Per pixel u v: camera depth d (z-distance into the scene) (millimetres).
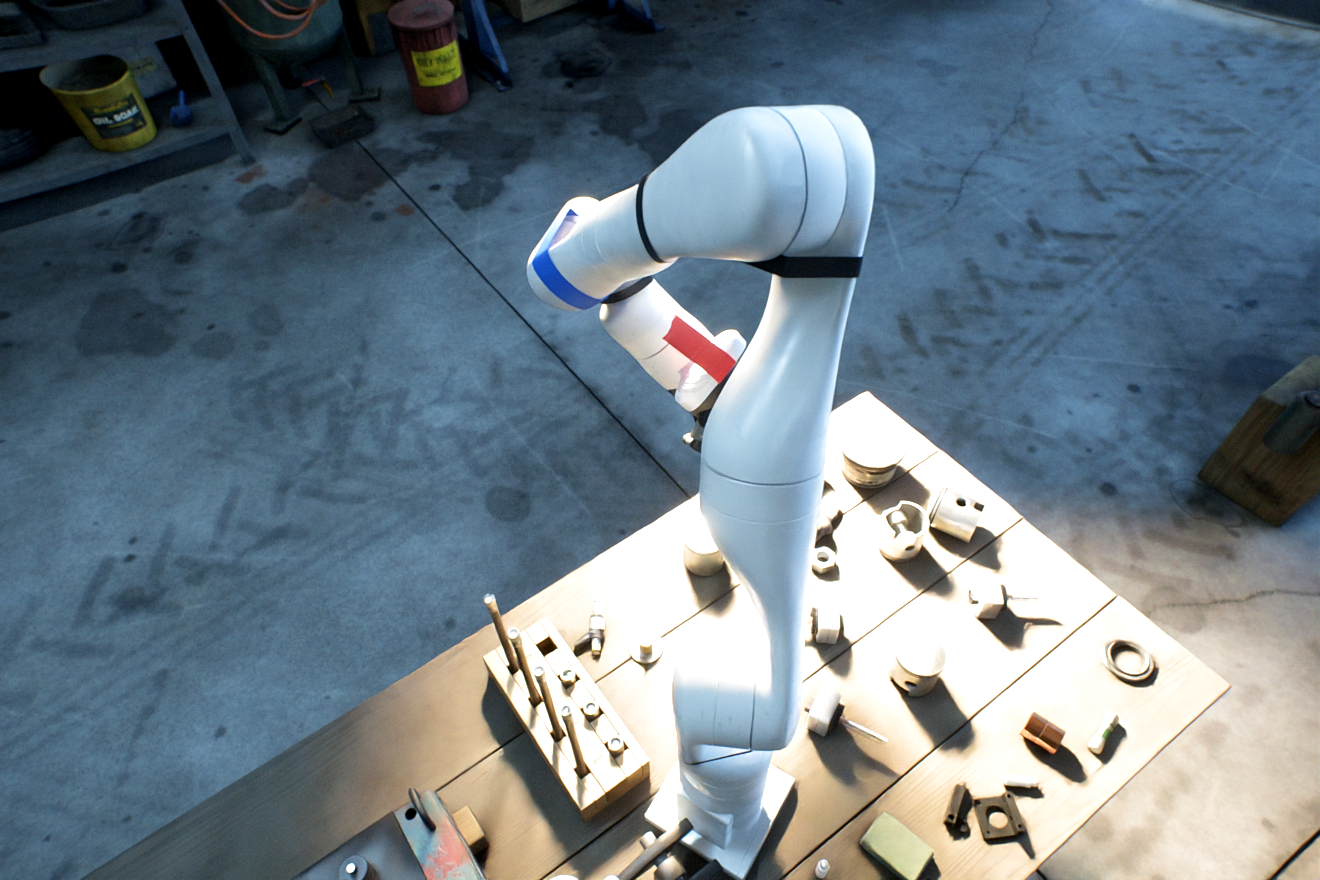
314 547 2170
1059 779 987
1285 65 3361
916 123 3254
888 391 2431
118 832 1767
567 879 883
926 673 1007
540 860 951
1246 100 3246
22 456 2384
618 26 3795
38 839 1772
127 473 2336
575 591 1156
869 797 981
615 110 3379
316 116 3417
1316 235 2770
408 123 3366
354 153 3250
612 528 2175
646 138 3253
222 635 2027
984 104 3318
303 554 2158
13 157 2900
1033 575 1150
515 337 2615
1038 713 1035
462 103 3415
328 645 2002
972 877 928
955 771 996
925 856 927
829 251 568
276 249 2910
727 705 705
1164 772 1770
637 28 3779
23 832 1782
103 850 1749
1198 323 2555
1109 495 2190
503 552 2142
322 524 2212
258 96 3522
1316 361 2031
